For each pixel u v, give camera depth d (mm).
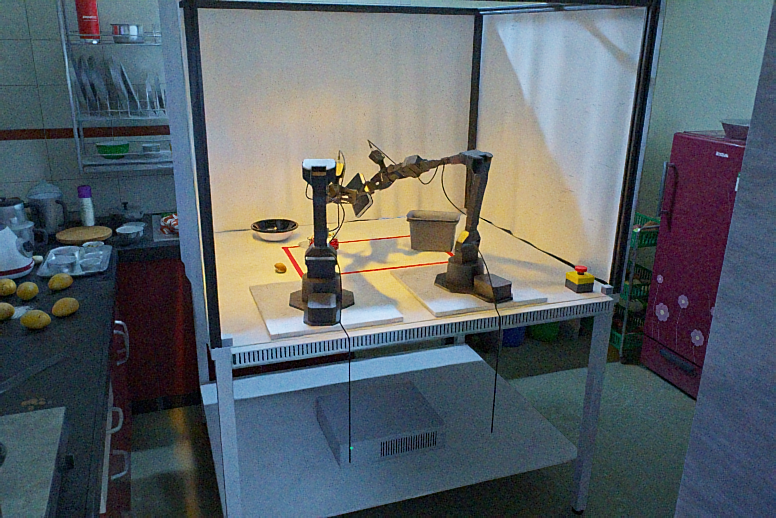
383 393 2686
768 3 3404
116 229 3113
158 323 3002
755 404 1066
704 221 3103
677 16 3983
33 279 2470
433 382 2987
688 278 3232
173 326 3030
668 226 3325
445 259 2530
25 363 1844
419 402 2624
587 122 2330
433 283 2237
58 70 3055
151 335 3009
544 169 2597
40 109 3080
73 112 2872
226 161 2770
